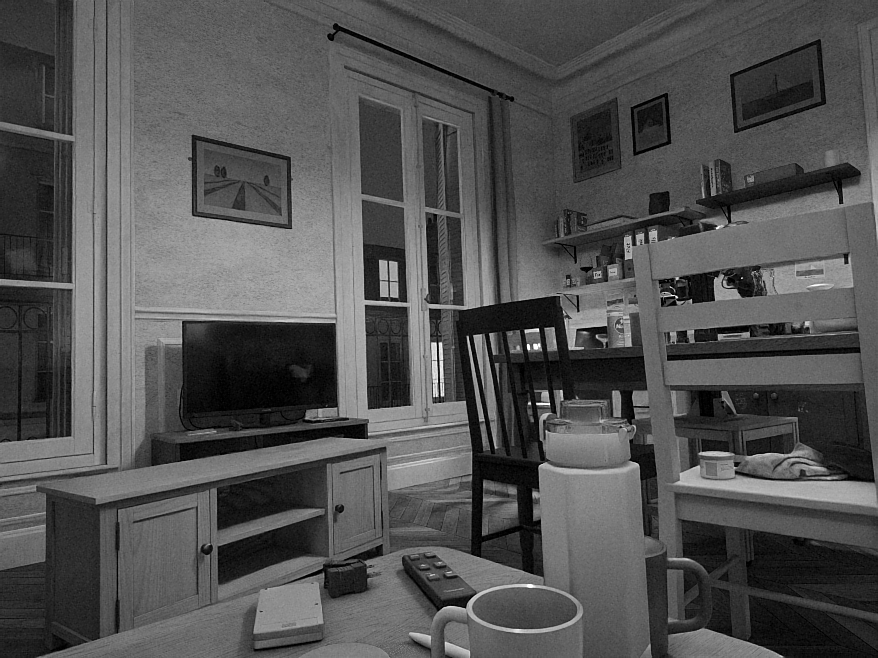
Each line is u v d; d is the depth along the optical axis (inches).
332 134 131.45
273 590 26.88
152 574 58.98
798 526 40.65
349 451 81.81
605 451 17.90
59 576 60.47
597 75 172.32
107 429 98.26
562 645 14.67
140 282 103.58
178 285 107.81
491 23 149.65
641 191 163.22
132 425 100.15
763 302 40.89
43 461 93.23
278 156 122.53
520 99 177.11
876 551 80.74
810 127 131.50
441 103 157.54
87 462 97.19
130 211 102.70
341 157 133.30
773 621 60.66
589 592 17.52
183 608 61.18
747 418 86.81
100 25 103.62
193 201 110.16
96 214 100.90
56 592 60.77
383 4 138.55
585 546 17.61
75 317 97.70
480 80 165.48
